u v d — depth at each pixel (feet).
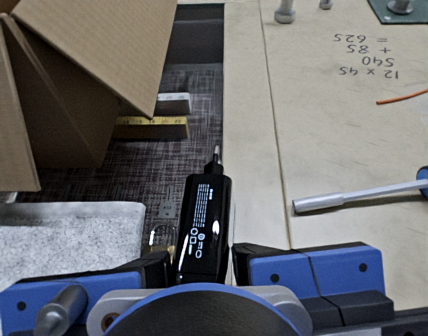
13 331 0.281
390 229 0.668
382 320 0.269
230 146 0.832
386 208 0.699
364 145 0.814
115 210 0.619
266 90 0.966
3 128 0.505
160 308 0.184
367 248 0.301
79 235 0.588
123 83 0.625
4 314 0.281
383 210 0.696
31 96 0.591
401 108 0.892
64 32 0.538
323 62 1.041
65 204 0.632
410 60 1.028
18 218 0.617
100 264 0.553
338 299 0.284
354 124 0.861
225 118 0.898
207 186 0.536
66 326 0.243
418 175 0.711
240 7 1.300
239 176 0.771
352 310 0.268
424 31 1.131
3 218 0.618
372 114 0.882
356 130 0.847
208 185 0.537
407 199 0.710
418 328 0.264
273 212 0.706
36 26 0.492
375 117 0.874
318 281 0.294
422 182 0.679
